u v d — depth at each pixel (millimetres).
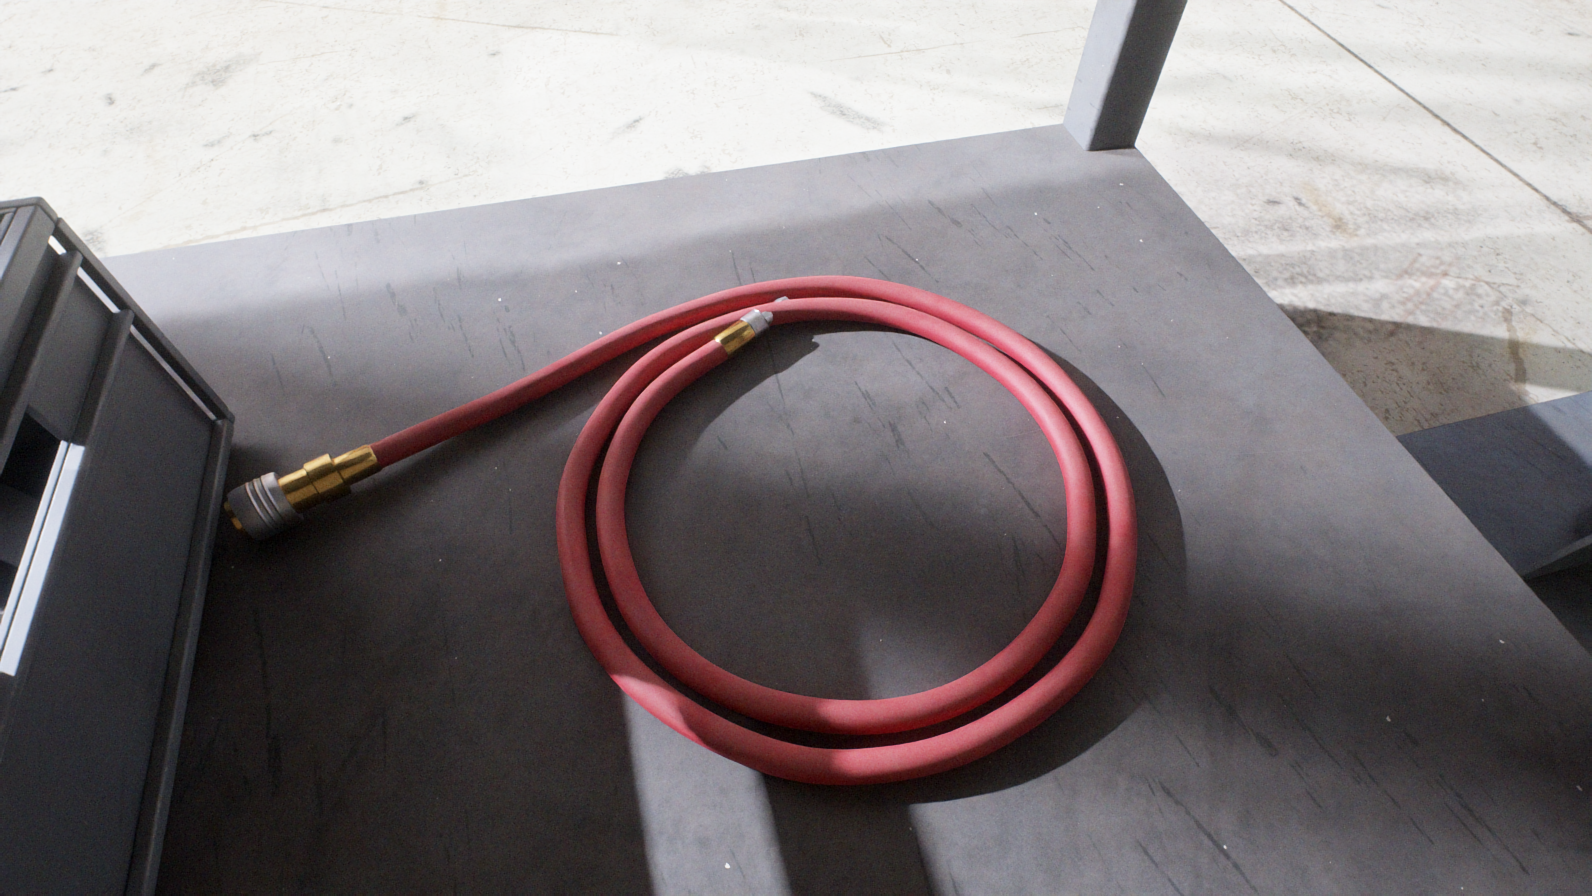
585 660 409
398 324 554
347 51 1139
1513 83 1138
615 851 356
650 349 544
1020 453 495
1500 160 1019
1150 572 446
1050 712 386
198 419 459
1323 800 374
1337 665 415
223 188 940
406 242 608
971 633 422
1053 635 408
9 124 1013
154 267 586
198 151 985
